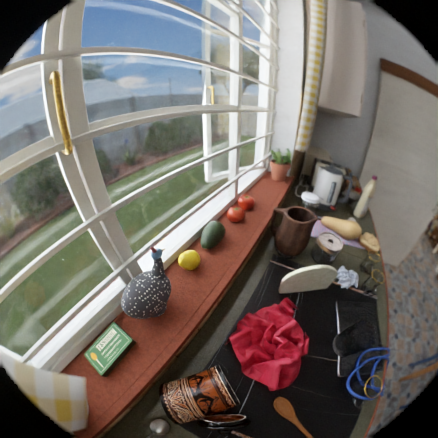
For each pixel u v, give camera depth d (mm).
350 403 180
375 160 1154
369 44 590
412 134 790
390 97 762
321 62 390
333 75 533
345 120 1173
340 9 259
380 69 686
